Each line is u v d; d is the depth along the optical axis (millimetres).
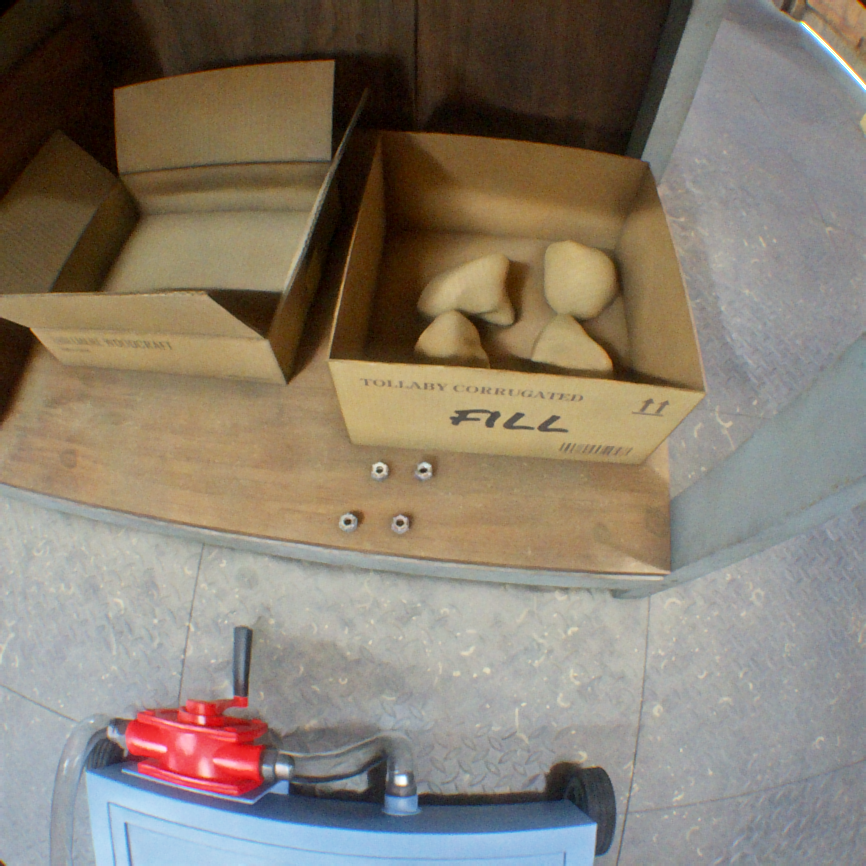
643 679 634
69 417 555
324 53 641
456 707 621
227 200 660
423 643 653
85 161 548
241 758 420
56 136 498
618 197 579
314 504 526
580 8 531
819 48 1755
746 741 590
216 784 396
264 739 593
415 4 561
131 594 657
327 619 661
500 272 560
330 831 402
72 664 606
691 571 491
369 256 553
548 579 547
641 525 526
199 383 576
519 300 624
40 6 367
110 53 582
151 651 627
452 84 690
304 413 564
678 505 513
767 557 699
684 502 500
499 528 522
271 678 626
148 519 531
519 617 668
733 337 852
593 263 560
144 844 376
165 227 670
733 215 987
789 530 342
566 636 659
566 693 629
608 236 643
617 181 556
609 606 674
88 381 575
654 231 517
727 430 780
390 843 400
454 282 557
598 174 551
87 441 544
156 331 491
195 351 522
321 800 498
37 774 523
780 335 862
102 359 556
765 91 1308
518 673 639
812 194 1066
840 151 1207
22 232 476
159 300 369
